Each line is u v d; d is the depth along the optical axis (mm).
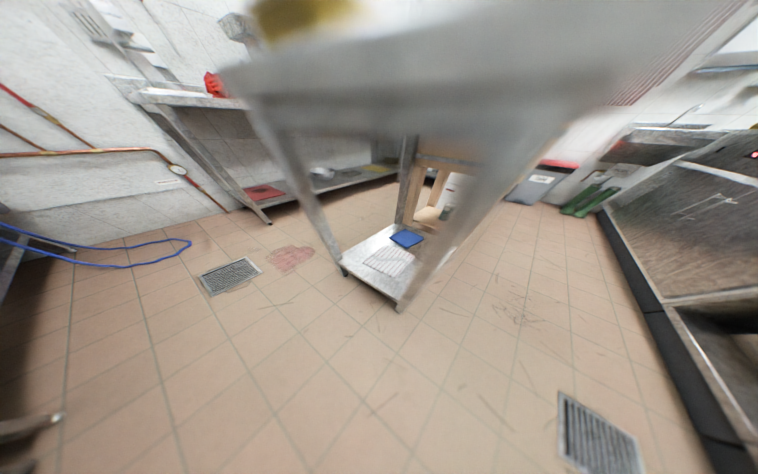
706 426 470
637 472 415
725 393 457
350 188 2028
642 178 1404
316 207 434
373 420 469
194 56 873
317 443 431
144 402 478
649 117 1193
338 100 161
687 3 51
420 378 550
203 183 1195
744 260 587
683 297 668
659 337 677
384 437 444
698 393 517
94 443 417
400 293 590
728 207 737
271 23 168
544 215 1630
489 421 477
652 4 54
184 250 1005
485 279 917
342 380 537
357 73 119
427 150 621
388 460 415
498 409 498
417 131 138
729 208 732
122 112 819
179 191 1140
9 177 726
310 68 138
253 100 228
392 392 519
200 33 846
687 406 517
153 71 715
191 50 856
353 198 1776
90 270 853
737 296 557
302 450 421
